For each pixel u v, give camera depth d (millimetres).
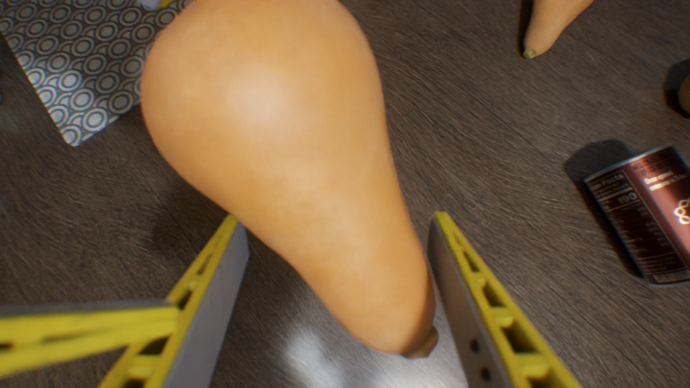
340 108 84
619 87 416
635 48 430
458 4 466
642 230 315
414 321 99
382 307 96
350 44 87
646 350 332
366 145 92
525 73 429
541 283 356
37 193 419
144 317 52
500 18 455
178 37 79
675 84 413
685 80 387
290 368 346
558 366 65
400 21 463
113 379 64
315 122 82
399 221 98
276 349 352
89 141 436
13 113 455
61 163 429
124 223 401
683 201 299
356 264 93
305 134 82
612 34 438
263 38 76
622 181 322
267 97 77
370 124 93
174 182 413
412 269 99
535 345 69
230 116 77
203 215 398
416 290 99
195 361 77
